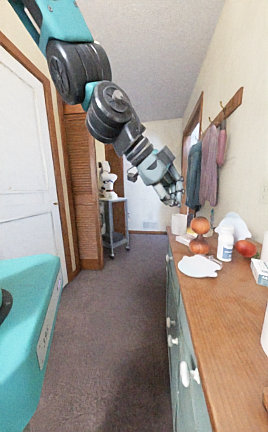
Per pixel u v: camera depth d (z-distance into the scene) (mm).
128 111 234
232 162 882
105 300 1314
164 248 2417
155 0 981
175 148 2758
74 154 1630
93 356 874
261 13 645
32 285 244
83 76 209
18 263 321
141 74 1612
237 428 142
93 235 1720
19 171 1004
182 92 1934
